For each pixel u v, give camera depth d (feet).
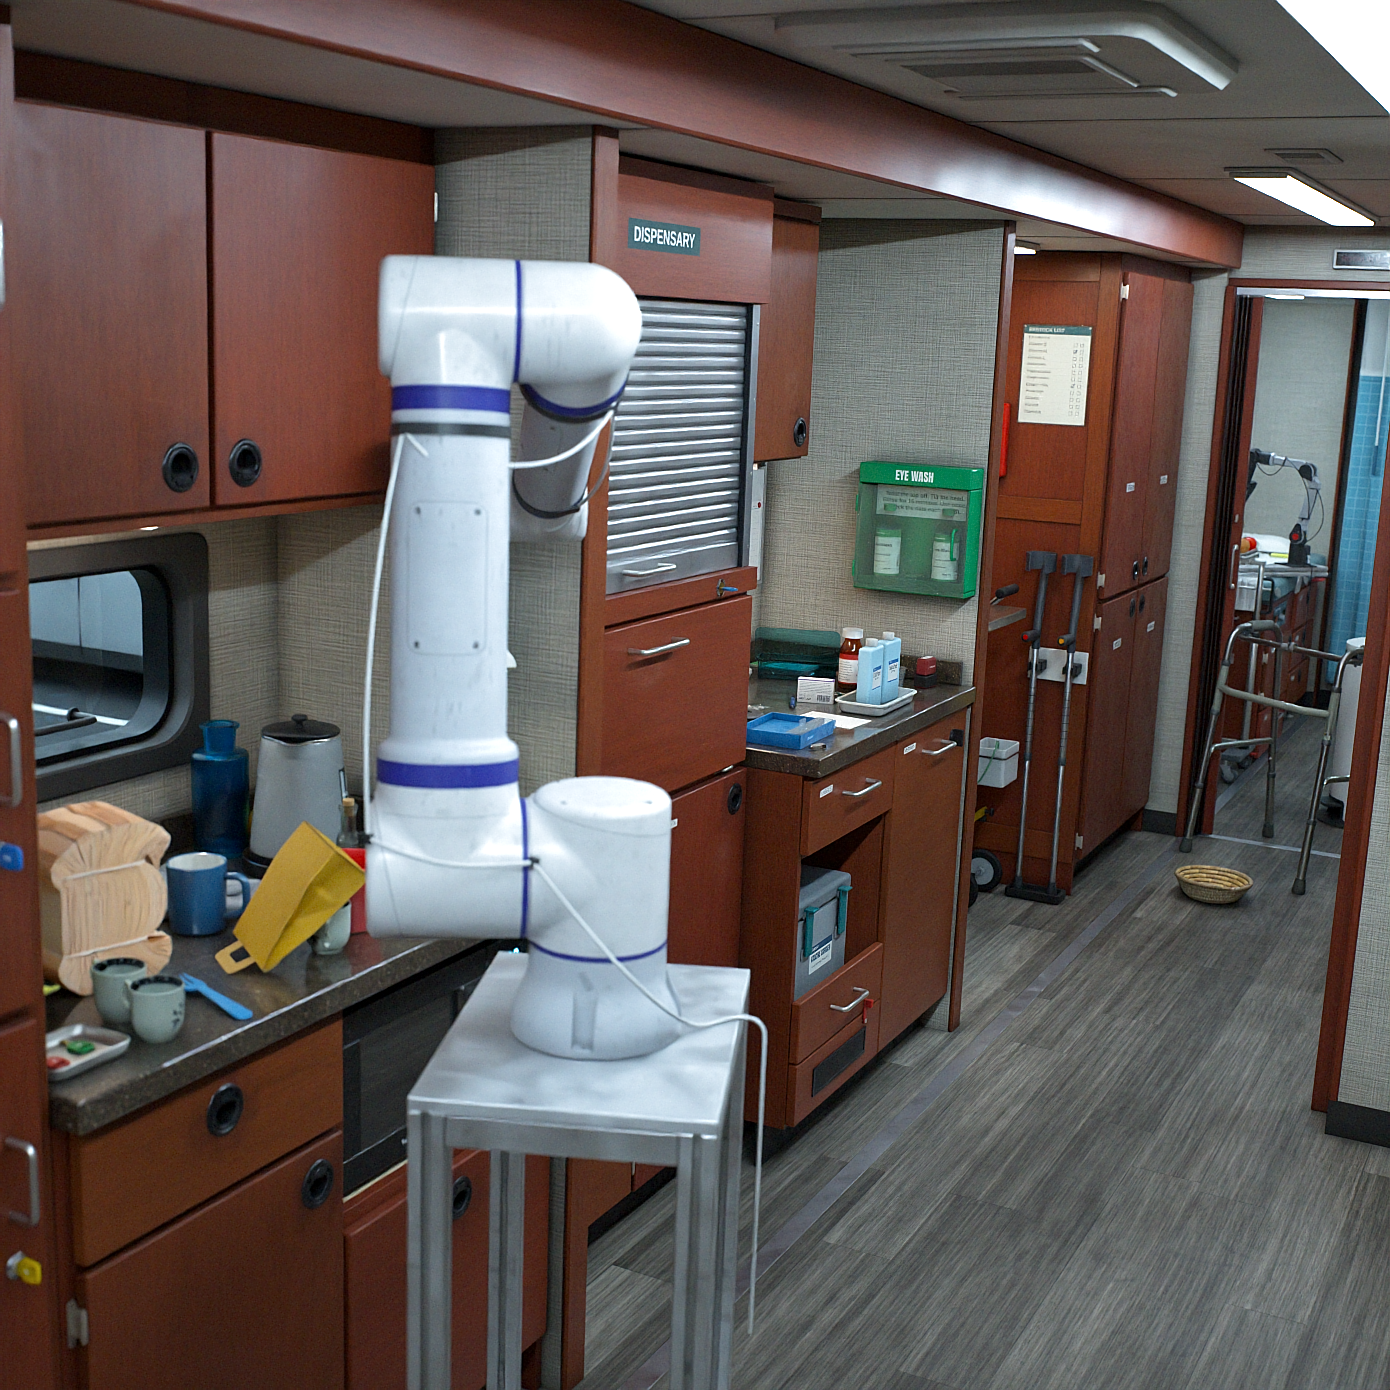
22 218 6.603
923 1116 13.440
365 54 6.408
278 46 6.326
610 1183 11.017
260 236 7.742
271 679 9.829
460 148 8.789
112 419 7.125
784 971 12.165
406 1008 8.286
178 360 7.405
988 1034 15.071
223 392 7.664
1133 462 18.771
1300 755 26.047
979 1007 15.692
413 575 6.357
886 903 13.454
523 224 8.690
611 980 6.550
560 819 6.463
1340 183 14.864
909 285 14.231
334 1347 7.918
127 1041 6.660
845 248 14.433
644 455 10.458
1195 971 16.801
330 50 6.314
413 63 6.644
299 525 9.639
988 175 12.317
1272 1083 14.275
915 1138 13.063
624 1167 11.158
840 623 14.982
